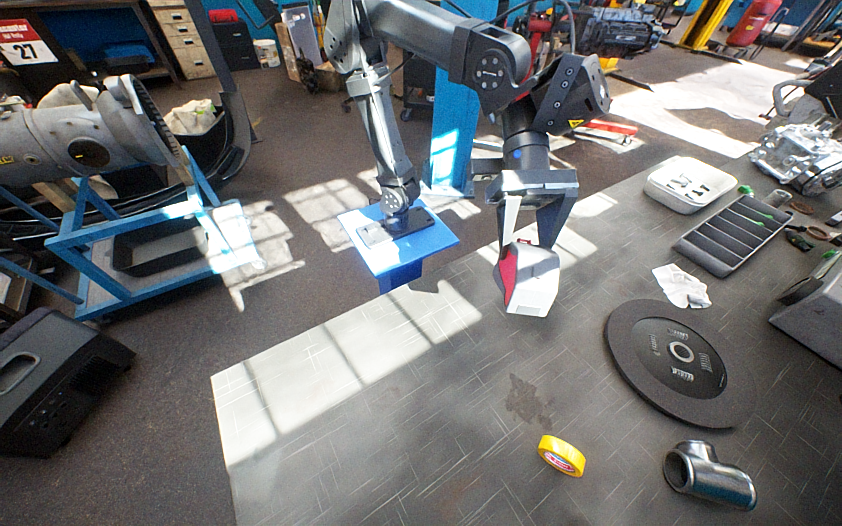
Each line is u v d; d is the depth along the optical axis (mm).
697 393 483
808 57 5471
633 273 670
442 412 466
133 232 1587
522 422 461
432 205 2221
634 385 489
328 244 1919
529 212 2212
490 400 480
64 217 1196
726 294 641
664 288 644
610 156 2804
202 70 3596
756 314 610
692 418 458
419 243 693
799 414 485
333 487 400
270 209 2120
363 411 462
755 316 607
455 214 2163
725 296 637
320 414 457
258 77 3766
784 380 521
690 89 4098
